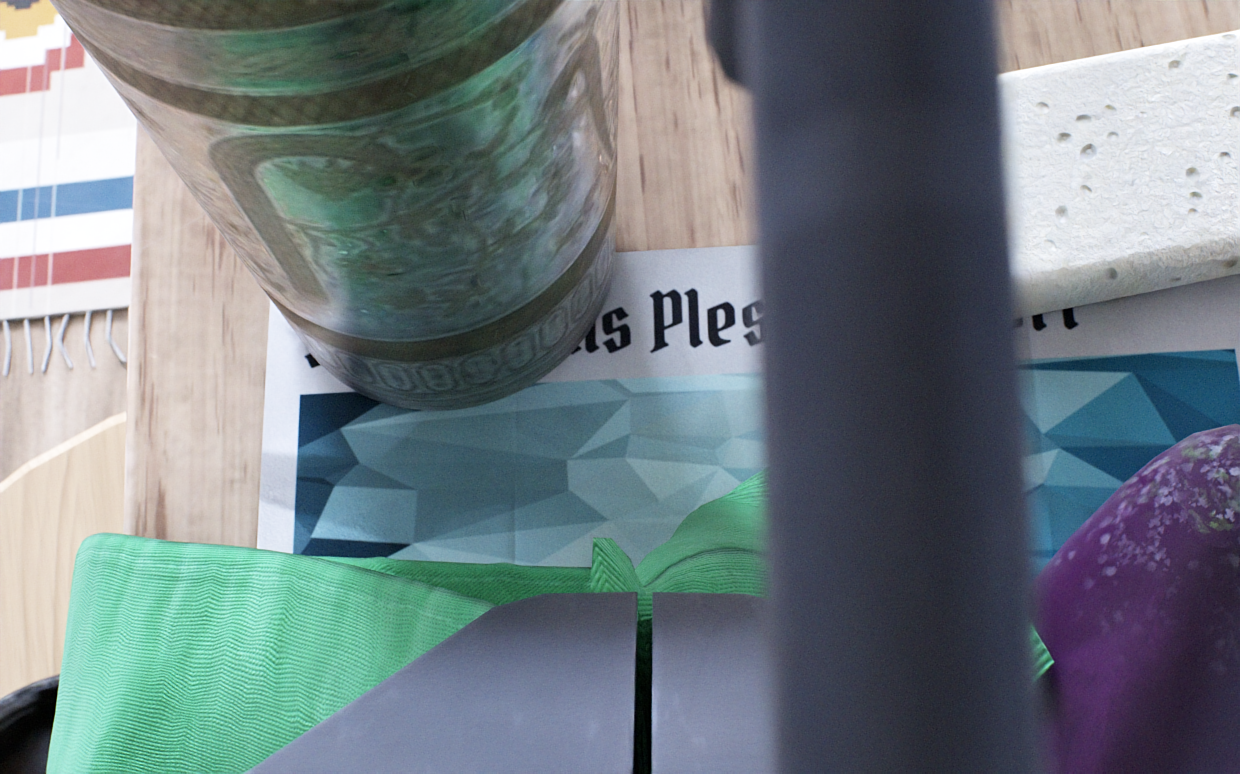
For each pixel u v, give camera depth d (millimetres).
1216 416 323
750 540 246
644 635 204
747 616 197
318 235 264
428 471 330
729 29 62
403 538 326
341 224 260
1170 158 328
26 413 1362
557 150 268
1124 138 331
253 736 290
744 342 335
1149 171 327
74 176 1429
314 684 279
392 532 326
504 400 334
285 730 284
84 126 1446
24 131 1449
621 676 179
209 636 301
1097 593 267
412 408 333
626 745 161
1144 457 321
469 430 332
